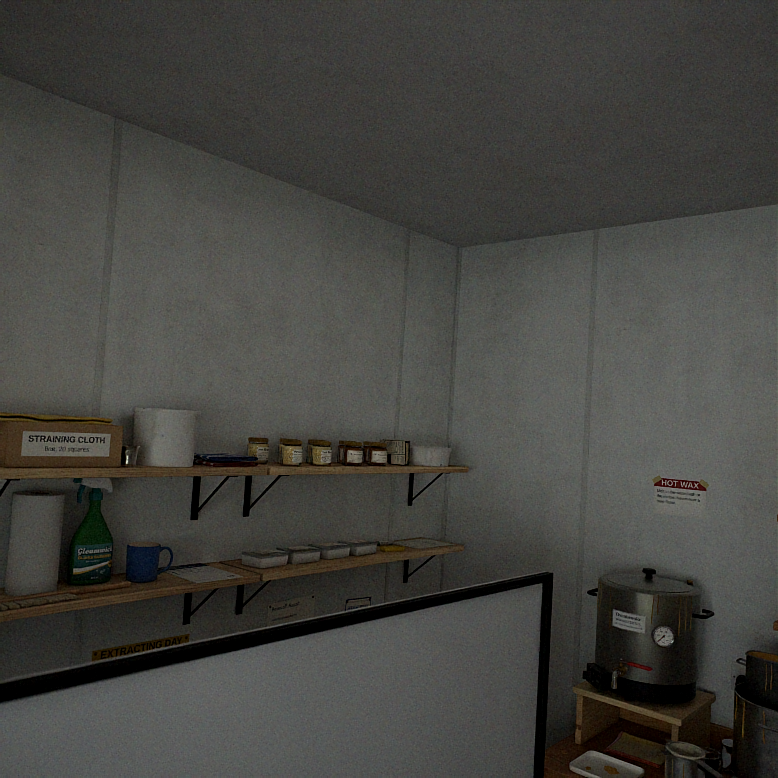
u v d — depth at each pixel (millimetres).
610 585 2257
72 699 1012
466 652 1676
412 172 2243
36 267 1817
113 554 1980
